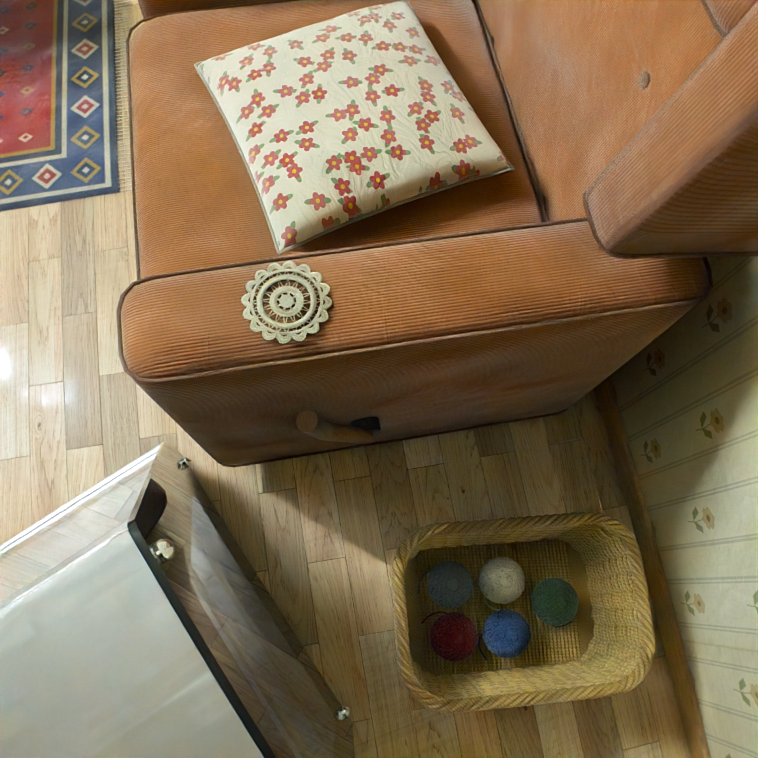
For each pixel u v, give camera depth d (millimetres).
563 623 1120
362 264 705
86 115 1482
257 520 1217
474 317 695
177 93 959
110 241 1387
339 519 1223
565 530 1128
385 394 861
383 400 887
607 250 626
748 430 864
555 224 747
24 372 1289
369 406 904
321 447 1124
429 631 1154
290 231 829
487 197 918
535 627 1161
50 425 1258
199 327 672
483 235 733
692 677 1096
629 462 1214
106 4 1593
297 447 1083
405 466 1258
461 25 1019
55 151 1449
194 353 668
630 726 1123
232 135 892
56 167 1435
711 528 986
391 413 965
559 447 1280
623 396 1223
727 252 667
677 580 1111
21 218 1398
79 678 509
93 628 521
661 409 1090
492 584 1119
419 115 852
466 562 1196
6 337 1311
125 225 1400
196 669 515
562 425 1294
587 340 788
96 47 1547
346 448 1163
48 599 527
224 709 506
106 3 1594
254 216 900
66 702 503
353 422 960
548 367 873
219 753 496
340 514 1225
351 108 846
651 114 719
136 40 1001
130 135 956
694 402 987
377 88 857
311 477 1245
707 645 1036
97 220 1402
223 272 701
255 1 1053
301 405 842
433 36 1010
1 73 1516
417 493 1243
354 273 700
